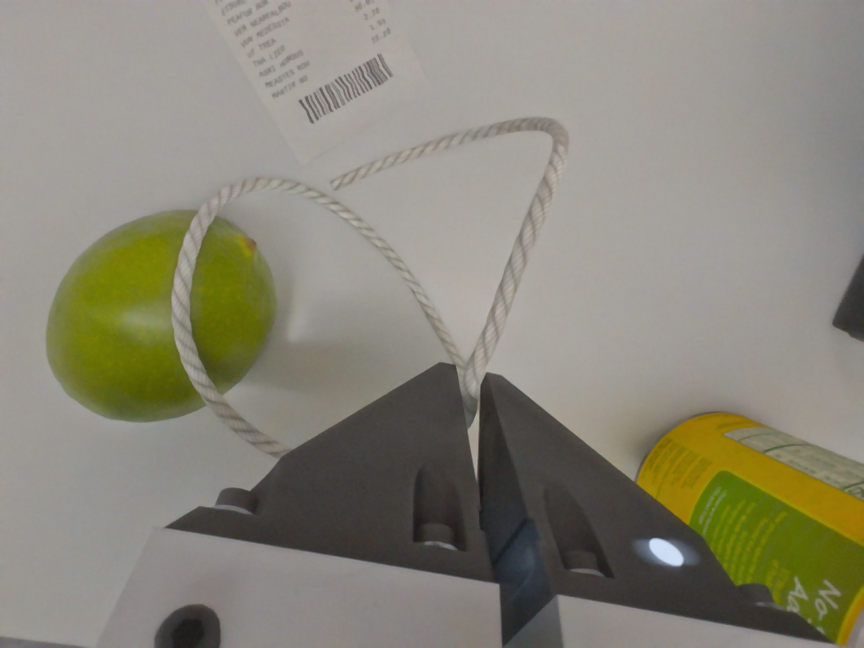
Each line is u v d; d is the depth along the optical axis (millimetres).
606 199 215
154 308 136
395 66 196
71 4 179
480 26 200
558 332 219
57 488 197
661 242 221
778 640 70
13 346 189
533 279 215
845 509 154
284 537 66
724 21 214
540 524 81
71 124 183
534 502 85
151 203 190
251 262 157
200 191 192
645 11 208
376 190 201
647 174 216
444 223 207
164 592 57
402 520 74
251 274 155
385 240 204
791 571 153
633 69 210
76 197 186
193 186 191
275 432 207
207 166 191
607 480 97
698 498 195
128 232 143
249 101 191
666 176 218
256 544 62
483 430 121
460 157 204
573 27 205
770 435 203
